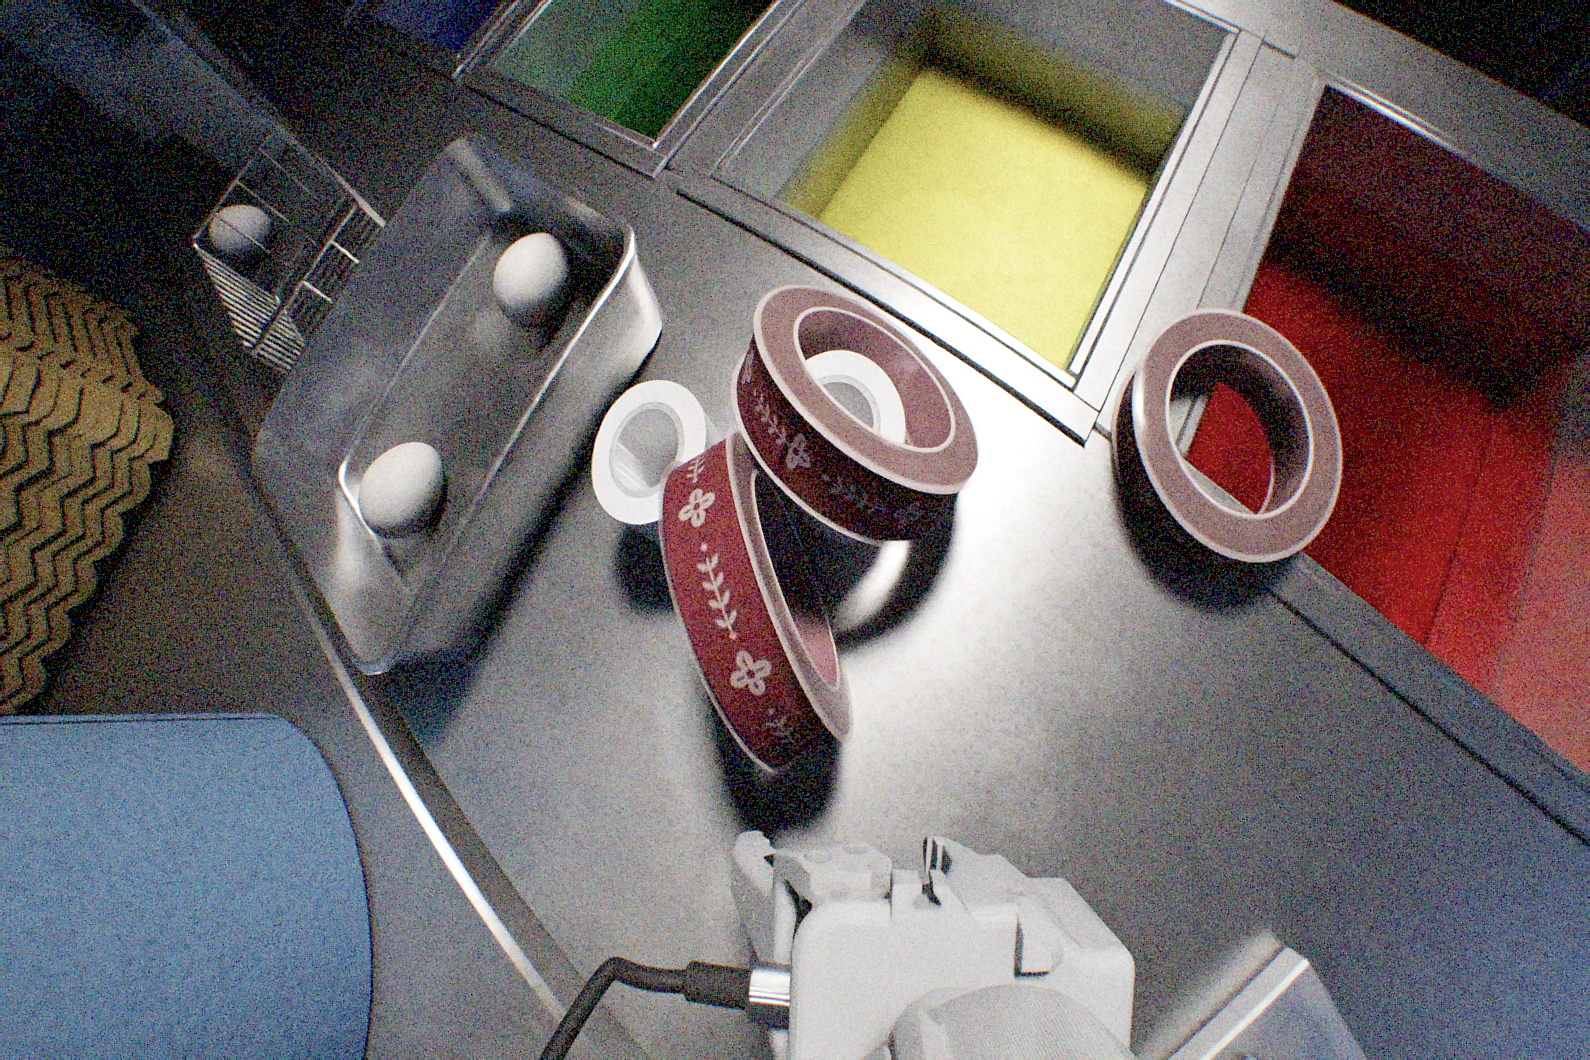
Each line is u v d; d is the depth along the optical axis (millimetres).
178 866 172
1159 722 206
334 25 490
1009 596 229
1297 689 198
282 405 266
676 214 308
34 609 309
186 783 193
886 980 80
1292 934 177
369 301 285
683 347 284
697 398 275
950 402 221
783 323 192
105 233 508
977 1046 56
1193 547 204
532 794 244
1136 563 222
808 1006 80
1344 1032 156
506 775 248
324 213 395
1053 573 228
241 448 361
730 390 273
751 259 290
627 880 228
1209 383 229
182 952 161
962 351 253
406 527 263
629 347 265
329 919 220
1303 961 165
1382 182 270
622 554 263
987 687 222
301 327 363
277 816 220
